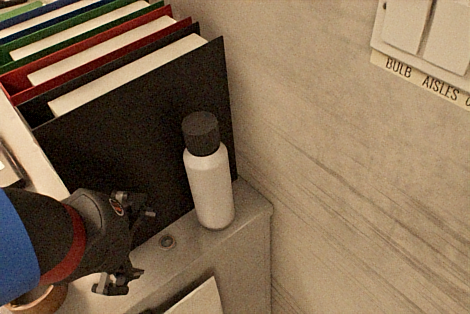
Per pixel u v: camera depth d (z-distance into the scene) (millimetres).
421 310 535
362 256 586
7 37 610
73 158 510
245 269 846
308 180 598
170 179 659
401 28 324
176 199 701
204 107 614
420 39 317
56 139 479
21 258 309
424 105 362
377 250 546
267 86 555
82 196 409
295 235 740
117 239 431
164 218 710
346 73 420
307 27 431
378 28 348
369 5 354
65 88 513
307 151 559
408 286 531
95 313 631
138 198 554
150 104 542
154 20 627
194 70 558
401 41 331
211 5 563
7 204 305
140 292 649
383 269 559
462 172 366
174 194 689
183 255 688
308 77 473
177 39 583
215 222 689
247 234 756
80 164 523
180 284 701
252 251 815
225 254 745
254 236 780
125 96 508
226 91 626
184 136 566
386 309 610
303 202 647
